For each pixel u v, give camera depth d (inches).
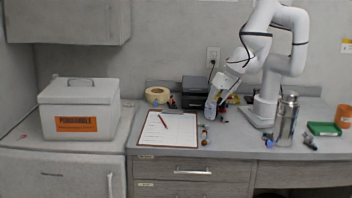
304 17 39.13
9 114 49.75
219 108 51.24
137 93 61.62
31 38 46.60
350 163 41.50
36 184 40.99
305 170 41.80
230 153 39.51
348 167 41.77
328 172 42.01
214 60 58.08
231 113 51.17
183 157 40.93
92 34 46.39
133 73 59.95
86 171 39.96
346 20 55.66
